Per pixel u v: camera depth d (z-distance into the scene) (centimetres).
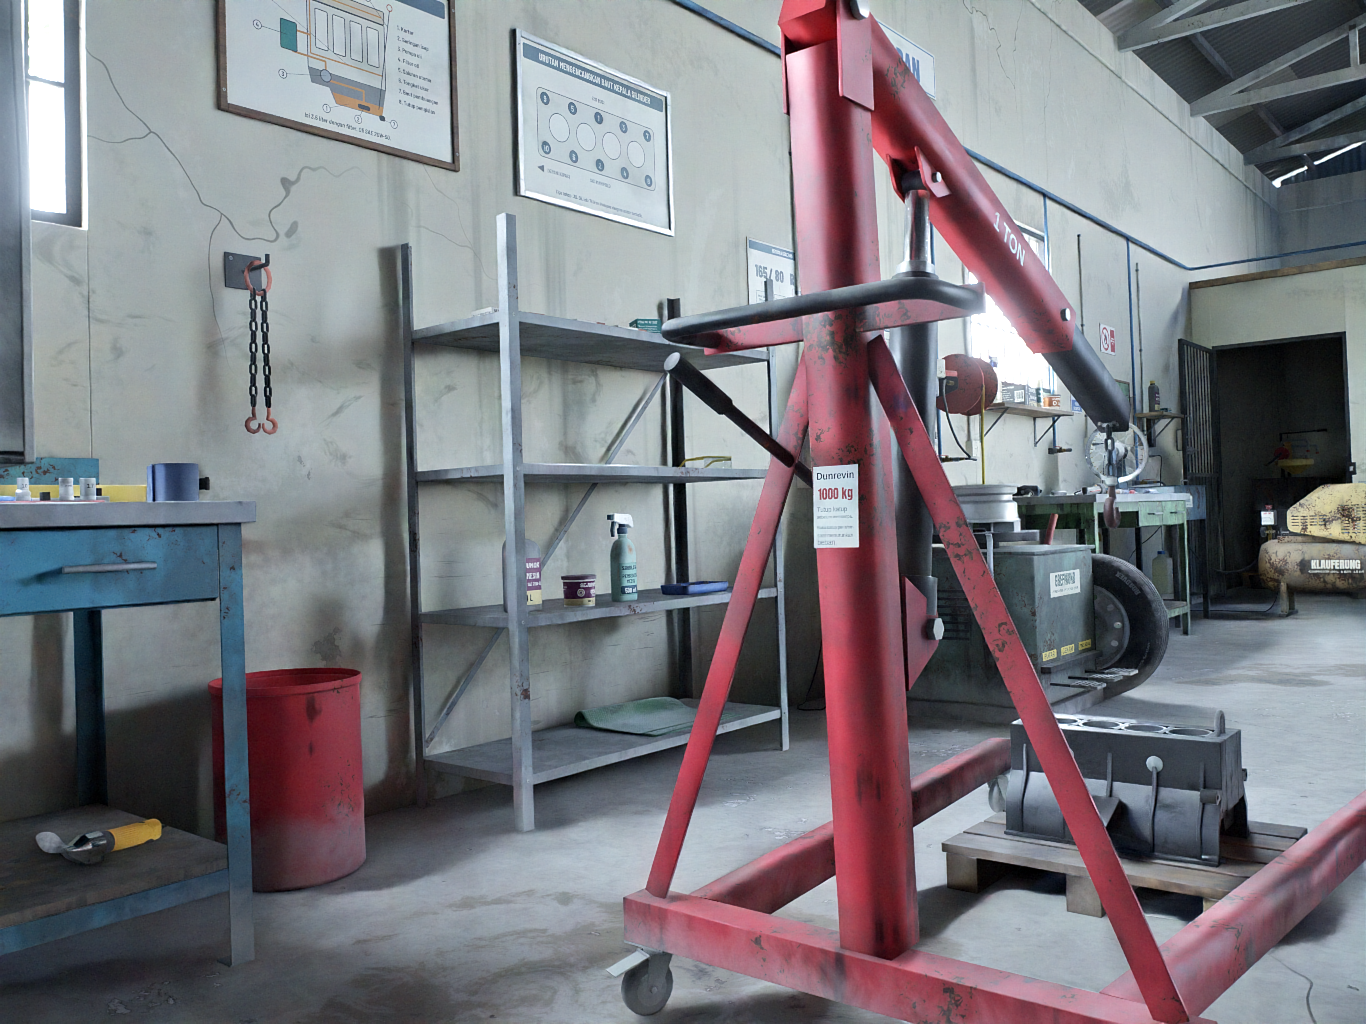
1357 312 861.5
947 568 424.8
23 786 239.3
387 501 314.4
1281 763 332.0
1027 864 221.5
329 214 303.0
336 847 250.1
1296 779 312.2
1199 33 857.5
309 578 294.6
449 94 335.2
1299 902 176.0
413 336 315.0
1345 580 727.2
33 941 176.3
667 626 405.2
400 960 203.0
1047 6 714.0
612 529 333.5
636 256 399.2
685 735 338.1
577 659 369.6
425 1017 178.8
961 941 203.5
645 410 400.1
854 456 148.8
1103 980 184.2
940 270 582.8
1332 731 374.9
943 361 490.9
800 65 150.6
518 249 355.7
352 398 306.7
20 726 239.3
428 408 326.4
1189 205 949.1
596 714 357.4
